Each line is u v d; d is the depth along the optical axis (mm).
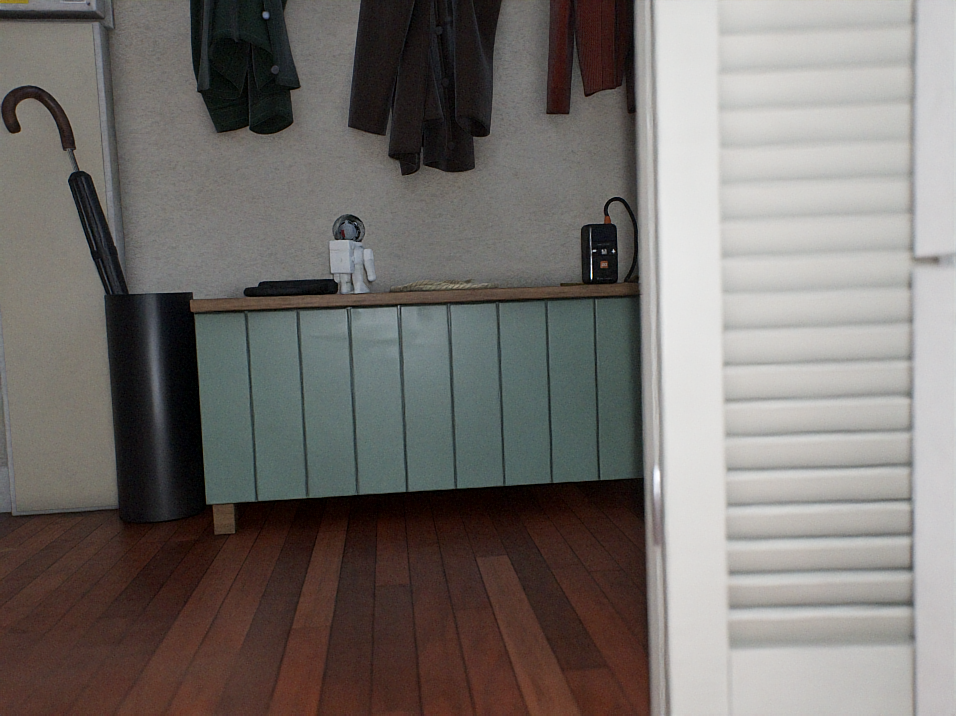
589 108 2053
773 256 743
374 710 965
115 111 1944
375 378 1701
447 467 1729
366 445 1709
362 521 1761
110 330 1804
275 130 1935
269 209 1994
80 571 1510
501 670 1053
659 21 722
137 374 1787
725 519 756
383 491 1719
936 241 617
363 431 1706
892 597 776
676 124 728
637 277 1897
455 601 1290
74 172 1781
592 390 1748
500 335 1721
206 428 1674
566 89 1967
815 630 775
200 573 1470
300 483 1701
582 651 1098
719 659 764
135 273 1974
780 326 761
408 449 1718
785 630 775
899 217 738
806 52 735
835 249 754
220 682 1052
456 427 1725
